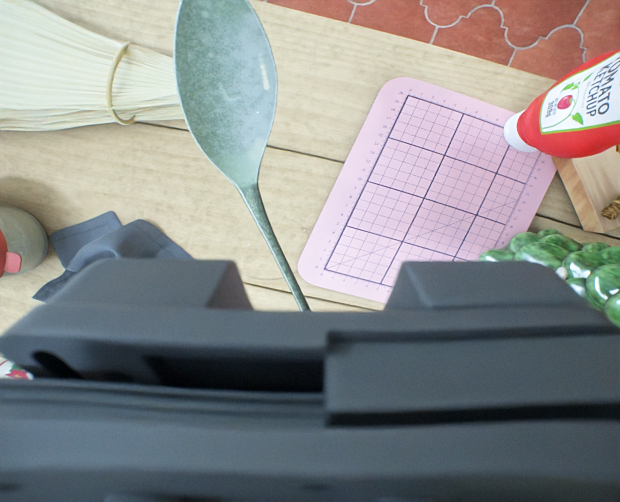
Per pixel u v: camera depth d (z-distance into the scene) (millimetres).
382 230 280
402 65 252
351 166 268
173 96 226
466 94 258
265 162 270
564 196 278
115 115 227
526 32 977
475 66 252
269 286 294
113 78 214
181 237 283
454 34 976
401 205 275
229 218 280
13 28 214
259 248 286
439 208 276
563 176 266
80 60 219
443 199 275
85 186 271
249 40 84
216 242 284
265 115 102
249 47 86
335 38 246
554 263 219
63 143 262
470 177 270
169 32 243
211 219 280
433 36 980
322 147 268
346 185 271
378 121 260
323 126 264
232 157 111
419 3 955
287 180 273
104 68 221
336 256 284
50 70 220
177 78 88
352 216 277
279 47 248
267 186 274
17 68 220
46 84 220
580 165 247
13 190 271
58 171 268
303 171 272
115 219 277
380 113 258
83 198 274
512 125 245
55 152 264
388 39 247
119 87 224
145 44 245
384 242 282
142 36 244
